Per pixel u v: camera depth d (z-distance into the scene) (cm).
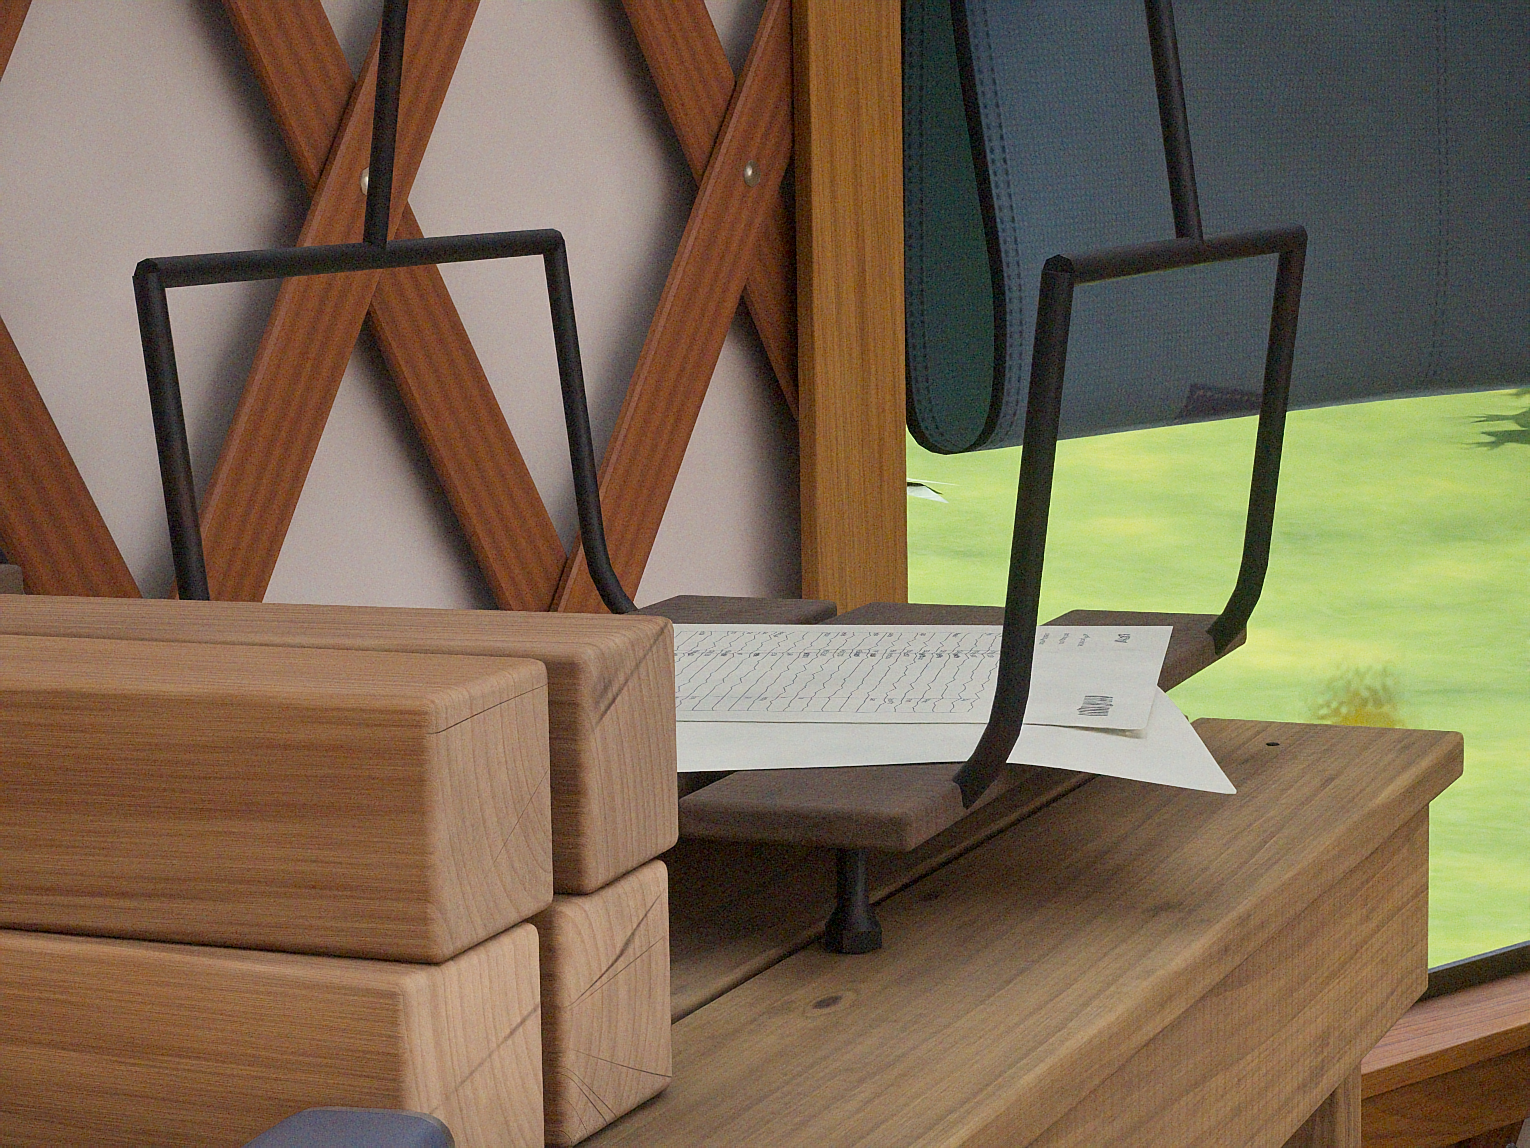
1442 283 230.8
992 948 99.0
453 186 180.5
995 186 200.8
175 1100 75.0
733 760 100.7
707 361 191.6
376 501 177.6
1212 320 216.0
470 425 178.7
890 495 201.0
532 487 182.8
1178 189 107.6
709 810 94.9
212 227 167.1
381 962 73.5
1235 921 102.8
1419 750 129.2
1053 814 118.3
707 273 191.0
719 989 95.5
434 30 173.1
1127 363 210.4
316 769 73.4
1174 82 107.3
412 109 172.2
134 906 75.7
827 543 197.9
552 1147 79.4
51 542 156.0
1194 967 98.7
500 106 182.9
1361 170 224.3
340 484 175.5
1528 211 236.6
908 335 206.8
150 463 164.7
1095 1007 92.1
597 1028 80.3
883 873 109.3
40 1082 76.7
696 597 137.1
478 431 179.2
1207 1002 103.8
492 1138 75.5
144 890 75.5
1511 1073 248.2
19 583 104.8
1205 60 213.9
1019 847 112.9
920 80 205.4
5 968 76.7
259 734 73.9
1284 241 118.4
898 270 199.8
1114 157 207.6
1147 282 210.9
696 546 197.8
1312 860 111.3
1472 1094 245.2
